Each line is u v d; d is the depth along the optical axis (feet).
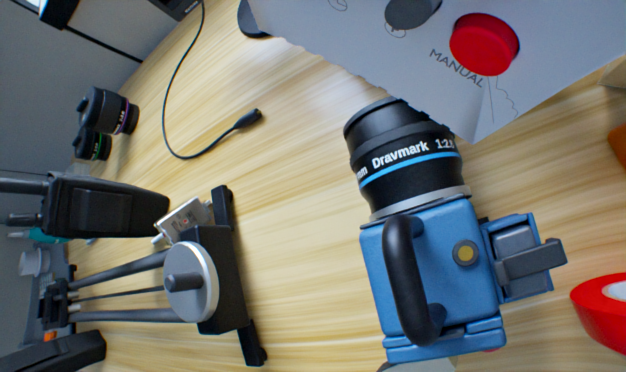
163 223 0.852
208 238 0.809
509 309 0.545
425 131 0.474
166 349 1.132
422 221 0.417
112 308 1.467
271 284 0.871
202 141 1.127
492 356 0.543
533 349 0.504
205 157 1.103
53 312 1.410
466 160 0.644
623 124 0.439
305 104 0.894
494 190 0.603
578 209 0.501
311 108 0.880
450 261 0.391
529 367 0.502
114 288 1.461
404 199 0.472
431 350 0.381
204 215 0.941
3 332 3.267
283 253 0.863
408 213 0.441
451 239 0.395
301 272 0.824
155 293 1.202
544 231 0.533
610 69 0.450
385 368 0.570
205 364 0.989
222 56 1.151
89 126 1.274
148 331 1.223
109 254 1.528
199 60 1.241
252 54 1.054
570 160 0.520
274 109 0.954
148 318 0.927
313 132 0.865
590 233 0.484
